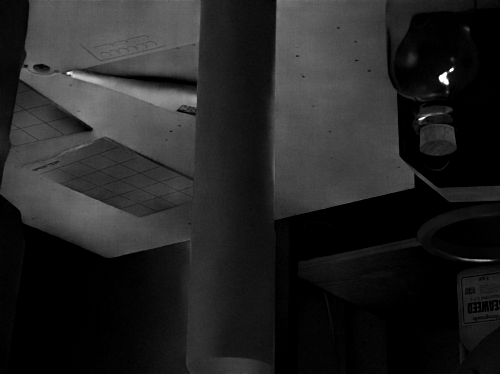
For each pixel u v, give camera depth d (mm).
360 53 608
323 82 639
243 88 160
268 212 156
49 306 3193
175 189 780
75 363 2999
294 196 793
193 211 157
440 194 580
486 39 558
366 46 601
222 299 148
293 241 2788
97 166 746
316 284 2881
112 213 827
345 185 773
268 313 150
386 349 3227
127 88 628
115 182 770
